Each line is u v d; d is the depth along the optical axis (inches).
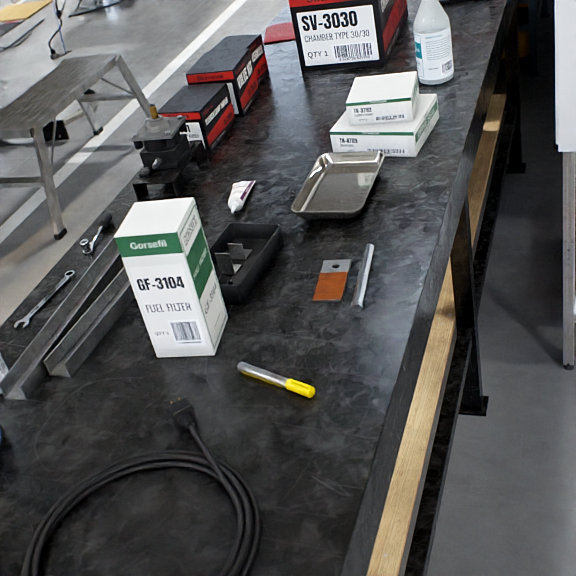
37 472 46.66
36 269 145.01
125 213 70.89
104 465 46.09
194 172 74.96
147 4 280.81
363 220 62.40
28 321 59.33
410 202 63.25
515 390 98.62
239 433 46.12
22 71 244.55
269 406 47.47
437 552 82.33
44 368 53.93
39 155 148.03
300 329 52.85
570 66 77.87
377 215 62.61
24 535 42.97
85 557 41.01
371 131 69.43
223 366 51.26
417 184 65.33
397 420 48.38
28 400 52.20
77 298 60.41
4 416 51.35
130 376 52.22
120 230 48.51
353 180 67.05
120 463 45.25
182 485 43.73
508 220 129.08
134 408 49.60
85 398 51.27
